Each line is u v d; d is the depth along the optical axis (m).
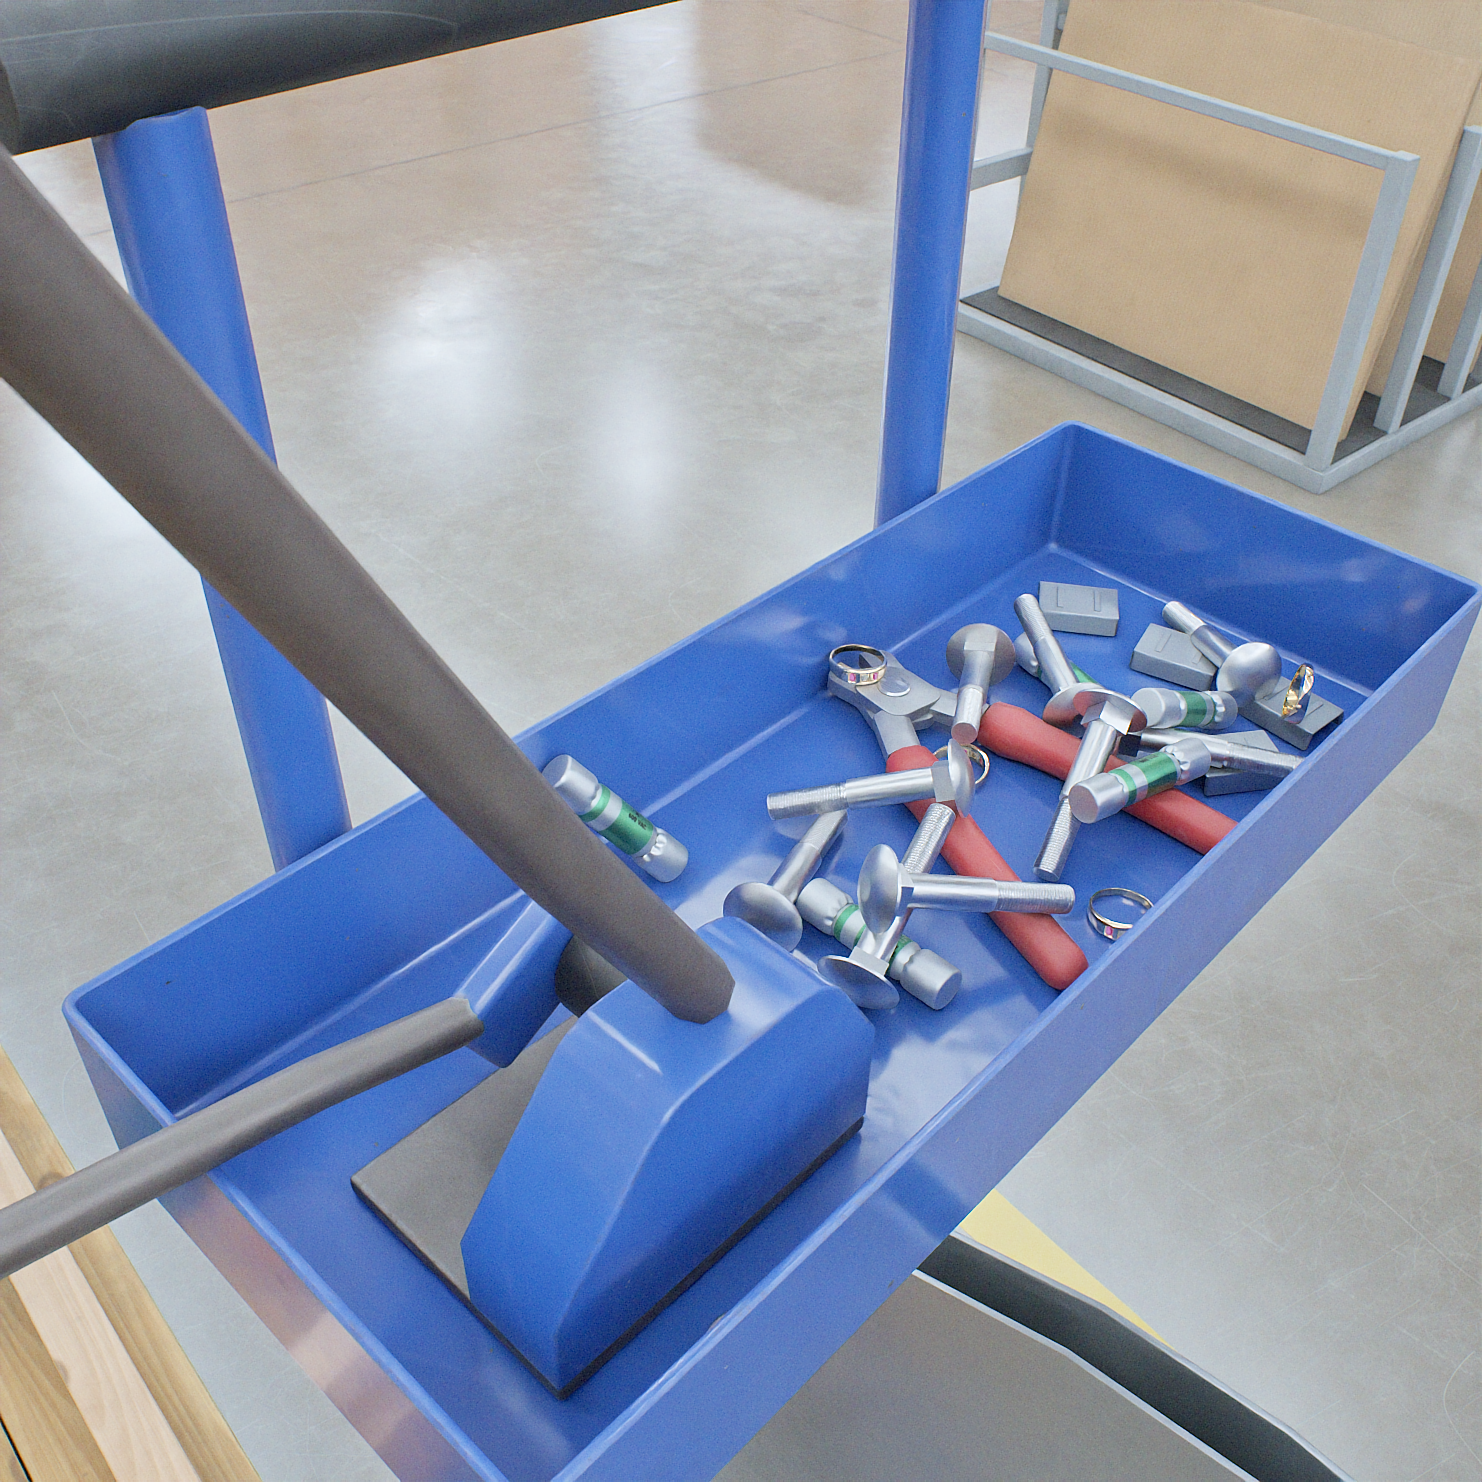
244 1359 1.154
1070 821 0.465
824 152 3.399
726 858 0.472
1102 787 0.456
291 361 2.502
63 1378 0.959
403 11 0.306
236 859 1.582
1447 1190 1.300
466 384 2.451
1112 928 0.446
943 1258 0.552
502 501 2.165
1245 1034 1.432
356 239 2.927
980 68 0.462
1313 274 2.248
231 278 0.309
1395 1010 1.459
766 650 0.498
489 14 0.322
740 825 0.484
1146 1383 0.498
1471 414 2.465
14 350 0.148
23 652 1.855
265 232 2.946
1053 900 0.431
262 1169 0.379
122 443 0.161
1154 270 2.445
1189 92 2.145
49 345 0.149
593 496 2.182
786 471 2.253
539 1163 0.321
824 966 0.414
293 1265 0.296
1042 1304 0.520
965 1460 0.566
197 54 0.279
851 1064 0.366
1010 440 2.348
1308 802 0.443
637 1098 0.311
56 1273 1.016
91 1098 1.340
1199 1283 1.226
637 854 0.450
